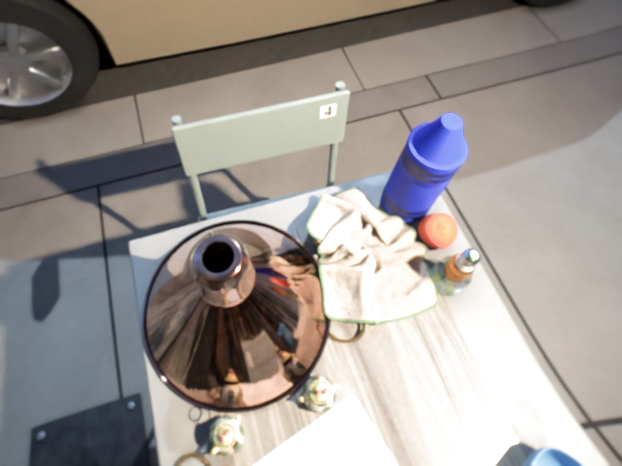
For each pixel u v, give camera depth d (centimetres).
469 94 194.5
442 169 66.3
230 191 171.4
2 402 134.8
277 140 95.0
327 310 72.2
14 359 141.0
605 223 161.6
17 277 155.1
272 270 65.4
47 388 136.4
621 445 128.5
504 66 202.9
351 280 73.6
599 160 175.5
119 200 170.2
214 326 60.8
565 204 165.8
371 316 70.7
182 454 63.9
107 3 153.7
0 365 140.2
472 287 75.7
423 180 69.7
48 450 127.5
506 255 155.9
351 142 182.5
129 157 180.6
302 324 67.4
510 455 63.3
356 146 181.4
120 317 147.2
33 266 157.1
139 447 127.1
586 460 63.7
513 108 190.0
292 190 171.1
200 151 91.7
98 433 129.1
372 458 63.0
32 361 140.5
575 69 200.9
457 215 164.3
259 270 62.9
